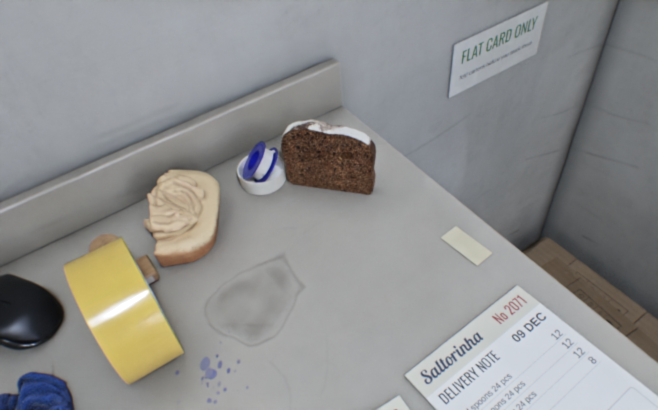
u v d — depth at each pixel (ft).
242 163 2.154
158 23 1.813
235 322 1.723
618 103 3.746
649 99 3.538
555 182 4.567
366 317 1.703
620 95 3.704
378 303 1.735
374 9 2.314
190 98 2.055
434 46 2.674
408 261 1.840
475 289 1.745
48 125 1.804
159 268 1.893
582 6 3.217
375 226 1.956
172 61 1.923
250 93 2.202
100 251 1.482
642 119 3.648
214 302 1.780
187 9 1.842
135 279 1.405
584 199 4.425
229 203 2.086
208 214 1.915
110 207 2.060
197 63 1.984
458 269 1.803
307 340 1.662
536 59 3.272
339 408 1.511
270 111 2.231
